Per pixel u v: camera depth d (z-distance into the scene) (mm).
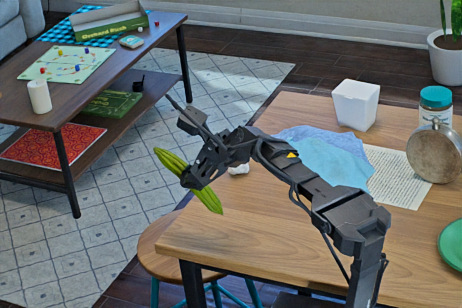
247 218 1841
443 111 1970
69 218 3218
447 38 3811
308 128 2058
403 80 3887
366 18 4221
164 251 1796
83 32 3529
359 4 4196
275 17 4438
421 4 4047
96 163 3535
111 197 3311
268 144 1523
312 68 4077
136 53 3390
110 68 3299
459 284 1588
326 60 4135
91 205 3278
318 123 2149
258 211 1859
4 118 3044
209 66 4195
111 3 4862
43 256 3032
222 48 4369
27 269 2975
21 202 3343
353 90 2070
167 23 3616
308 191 1420
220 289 2550
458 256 1650
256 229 1805
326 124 2141
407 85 3843
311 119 2169
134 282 2871
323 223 1347
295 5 4360
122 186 3369
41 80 3028
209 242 1784
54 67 3356
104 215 3213
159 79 3797
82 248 3051
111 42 3507
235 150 1608
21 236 3148
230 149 1545
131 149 3602
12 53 4615
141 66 4276
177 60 4291
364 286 1402
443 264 1643
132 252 3004
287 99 2271
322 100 2247
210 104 3864
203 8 4609
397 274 1634
